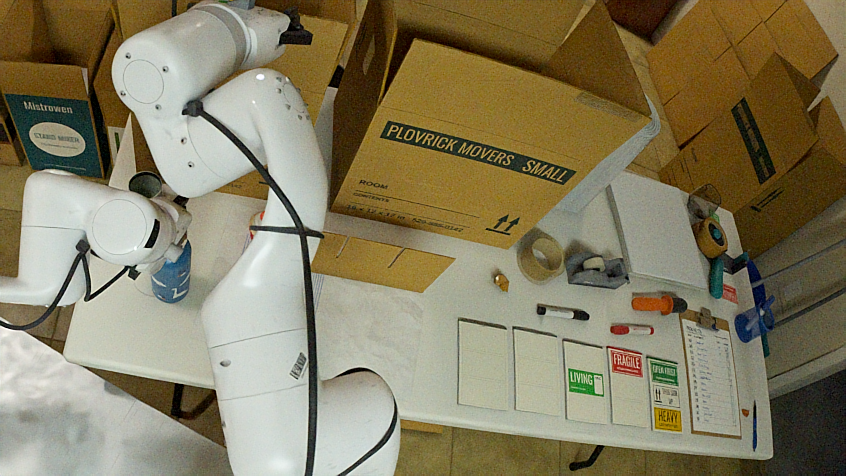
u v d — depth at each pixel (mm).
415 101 738
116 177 1099
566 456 1587
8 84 1542
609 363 941
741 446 862
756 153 1372
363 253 915
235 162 421
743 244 1658
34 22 1687
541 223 1070
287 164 373
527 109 678
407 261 907
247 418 393
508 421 911
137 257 523
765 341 1540
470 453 1604
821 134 1198
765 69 1239
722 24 1733
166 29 401
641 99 627
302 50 693
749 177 1425
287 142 376
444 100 717
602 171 926
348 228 1057
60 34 1839
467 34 906
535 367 941
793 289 1442
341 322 983
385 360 956
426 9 882
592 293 1007
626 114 607
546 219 1074
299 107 397
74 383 1092
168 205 653
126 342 970
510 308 994
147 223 514
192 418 1658
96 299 1000
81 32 1818
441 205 964
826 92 1127
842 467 1437
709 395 909
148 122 436
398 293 1005
